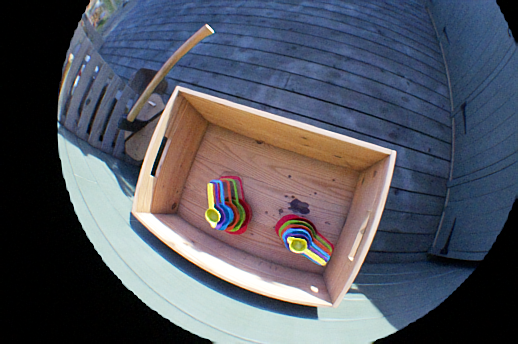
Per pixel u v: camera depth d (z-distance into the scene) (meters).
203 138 0.580
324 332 0.150
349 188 0.514
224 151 0.564
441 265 0.522
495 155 0.469
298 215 0.490
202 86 1.207
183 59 1.319
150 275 0.159
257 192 0.517
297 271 0.400
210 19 1.499
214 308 0.169
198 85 1.213
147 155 0.344
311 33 1.354
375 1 1.575
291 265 0.429
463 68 0.917
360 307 0.263
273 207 0.500
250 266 0.350
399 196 0.905
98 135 0.579
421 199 0.882
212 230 0.469
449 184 0.857
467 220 0.520
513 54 0.278
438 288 0.243
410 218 0.845
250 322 0.160
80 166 0.264
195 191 0.515
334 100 1.136
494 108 0.536
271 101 1.144
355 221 0.387
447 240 0.601
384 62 1.246
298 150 0.519
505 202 0.255
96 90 0.517
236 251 0.420
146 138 0.670
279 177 0.533
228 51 1.313
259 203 0.505
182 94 0.424
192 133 0.516
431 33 1.423
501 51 0.410
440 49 1.337
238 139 0.577
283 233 0.371
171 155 0.435
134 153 0.642
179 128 0.450
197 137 0.548
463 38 0.879
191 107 0.481
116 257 0.120
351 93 1.152
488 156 0.534
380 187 0.329
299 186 0.522
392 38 1.350
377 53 1.278
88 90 0.632
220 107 0.411
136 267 0.148
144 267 0.170
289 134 0.419
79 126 0.411
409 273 0.520
